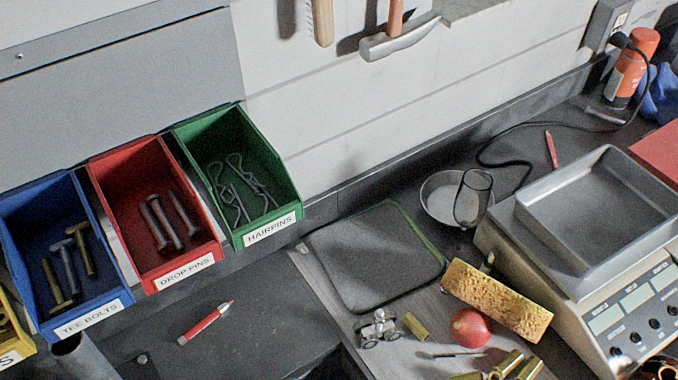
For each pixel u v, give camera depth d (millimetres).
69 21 588
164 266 649
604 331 880
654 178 980
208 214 922
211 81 744
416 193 1178
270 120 859
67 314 607
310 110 895
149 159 755
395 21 808
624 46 1193
